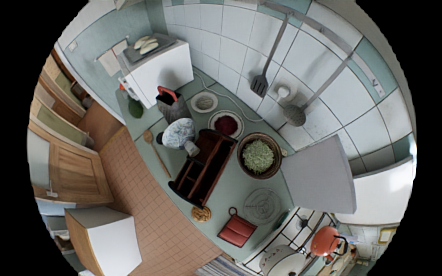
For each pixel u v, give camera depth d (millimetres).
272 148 485
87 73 435
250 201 442
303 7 93
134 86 379
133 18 395
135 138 496
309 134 399
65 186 330
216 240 376
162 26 534
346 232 347
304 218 445
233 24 282
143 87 421
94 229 369
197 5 261
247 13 212
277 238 413
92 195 685
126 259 538
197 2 244
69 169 476
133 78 348
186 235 1022
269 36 245
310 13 97
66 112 854
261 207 425
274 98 431
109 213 808
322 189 268
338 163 203
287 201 446
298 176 383
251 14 209
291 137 498
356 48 71
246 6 188
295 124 398
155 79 440
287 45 230
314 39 154
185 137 393
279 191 462
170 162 474
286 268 222
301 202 383
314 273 252
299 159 361
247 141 489
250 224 403
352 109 186
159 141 494
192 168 368
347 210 161
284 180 480
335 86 199
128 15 328
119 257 463
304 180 352
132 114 536
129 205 1053
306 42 179
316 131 358
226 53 429
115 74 738
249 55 360
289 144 541
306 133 408
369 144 167
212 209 423
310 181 322
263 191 459
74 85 853
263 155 440
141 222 1002
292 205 440
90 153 1011
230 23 284
